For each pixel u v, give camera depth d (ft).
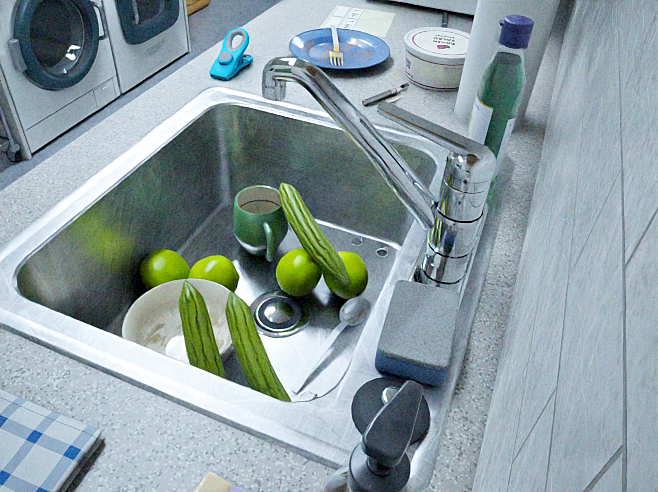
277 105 2.870
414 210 1.869
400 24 3.869
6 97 6.932
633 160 0.765
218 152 2.997
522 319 1.465
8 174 7.306
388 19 3.922
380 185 2.837
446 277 1.914
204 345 2.016
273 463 1.435
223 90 2.964
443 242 1.863
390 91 3.005
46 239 2.024
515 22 1.967
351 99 2.977
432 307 1.719
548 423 0.797
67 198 2.199
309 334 2.509
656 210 0.594
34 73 7.086
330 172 2.908
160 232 2.687
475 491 1.333
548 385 0.879
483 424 1.549
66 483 1.348
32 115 7.406
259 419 1.516
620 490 0.457
